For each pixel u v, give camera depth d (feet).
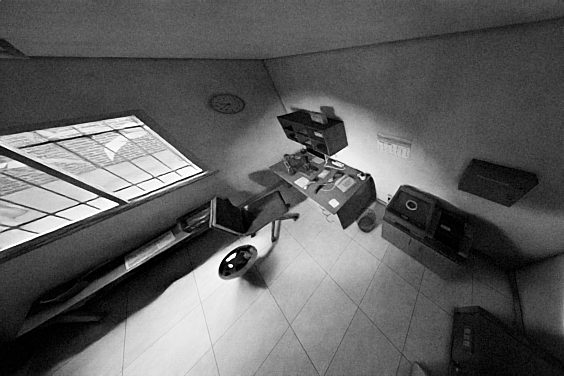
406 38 2.538
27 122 2.975
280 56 4.905
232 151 6.015
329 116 5.416
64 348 3.577
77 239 3.841
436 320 3.760
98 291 3.775
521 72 2.071
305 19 1.366
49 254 3.602
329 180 5.893
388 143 4.424
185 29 1.524
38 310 3.460
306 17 1.314
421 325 3.697
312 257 5.116
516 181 2.674
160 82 4.093
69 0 0.870
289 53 4.122
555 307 2.994
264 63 5.917
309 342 3.527
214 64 4.817
